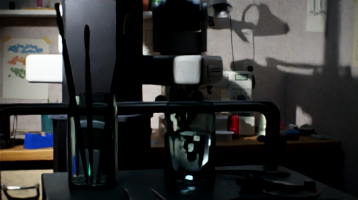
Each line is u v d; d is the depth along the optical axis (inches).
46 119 113.20
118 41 71.03
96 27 71.55
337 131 107.49
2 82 115.78
